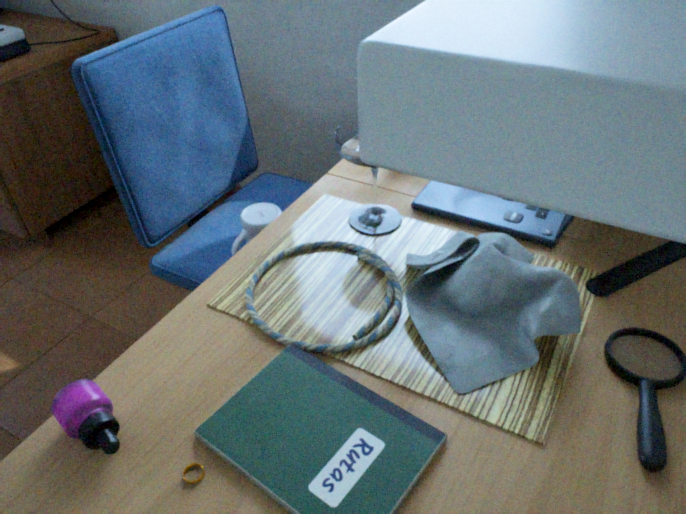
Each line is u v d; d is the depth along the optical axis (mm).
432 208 874
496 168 87
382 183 962
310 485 527
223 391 630
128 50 1116
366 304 727
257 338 691
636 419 583
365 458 547
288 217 893
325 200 922
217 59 1319
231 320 717
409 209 898
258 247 834
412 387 622
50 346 1702
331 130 1838
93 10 2081
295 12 1658
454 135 88
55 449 580
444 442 567
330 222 873
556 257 792
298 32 1691
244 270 790
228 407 599
